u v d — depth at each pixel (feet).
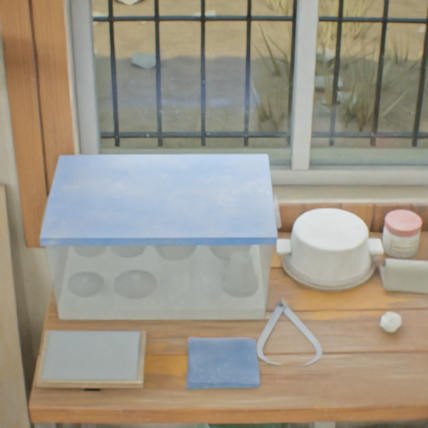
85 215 6.764
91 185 7.095
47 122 7.393
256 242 6.584
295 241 7.404
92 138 7.824
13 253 8.123
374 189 8.065
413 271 7.315
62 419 6.332
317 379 6.523
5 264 7.960
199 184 7.116
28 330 8.597
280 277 7.477
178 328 6.963
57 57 7.093
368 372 6.580
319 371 6.590
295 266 7.437
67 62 7.120
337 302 7.222
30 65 7.123
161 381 6.502
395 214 7.722
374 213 7.942
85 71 7.491
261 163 7.375
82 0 7.163
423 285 7.314
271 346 6.806
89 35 7.323
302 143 7.885
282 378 6.532
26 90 7.237
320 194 7.993
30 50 7.055
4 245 7.887
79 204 6.881
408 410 6.346
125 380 6.336
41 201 7.792
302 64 7.492
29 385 8.974
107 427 9.297
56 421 6.342
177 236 6.559
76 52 7.400
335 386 6.466
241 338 6.797
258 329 6.960
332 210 7.659
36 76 7.200
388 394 6.397
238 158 7.435
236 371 6.559
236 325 6.996
